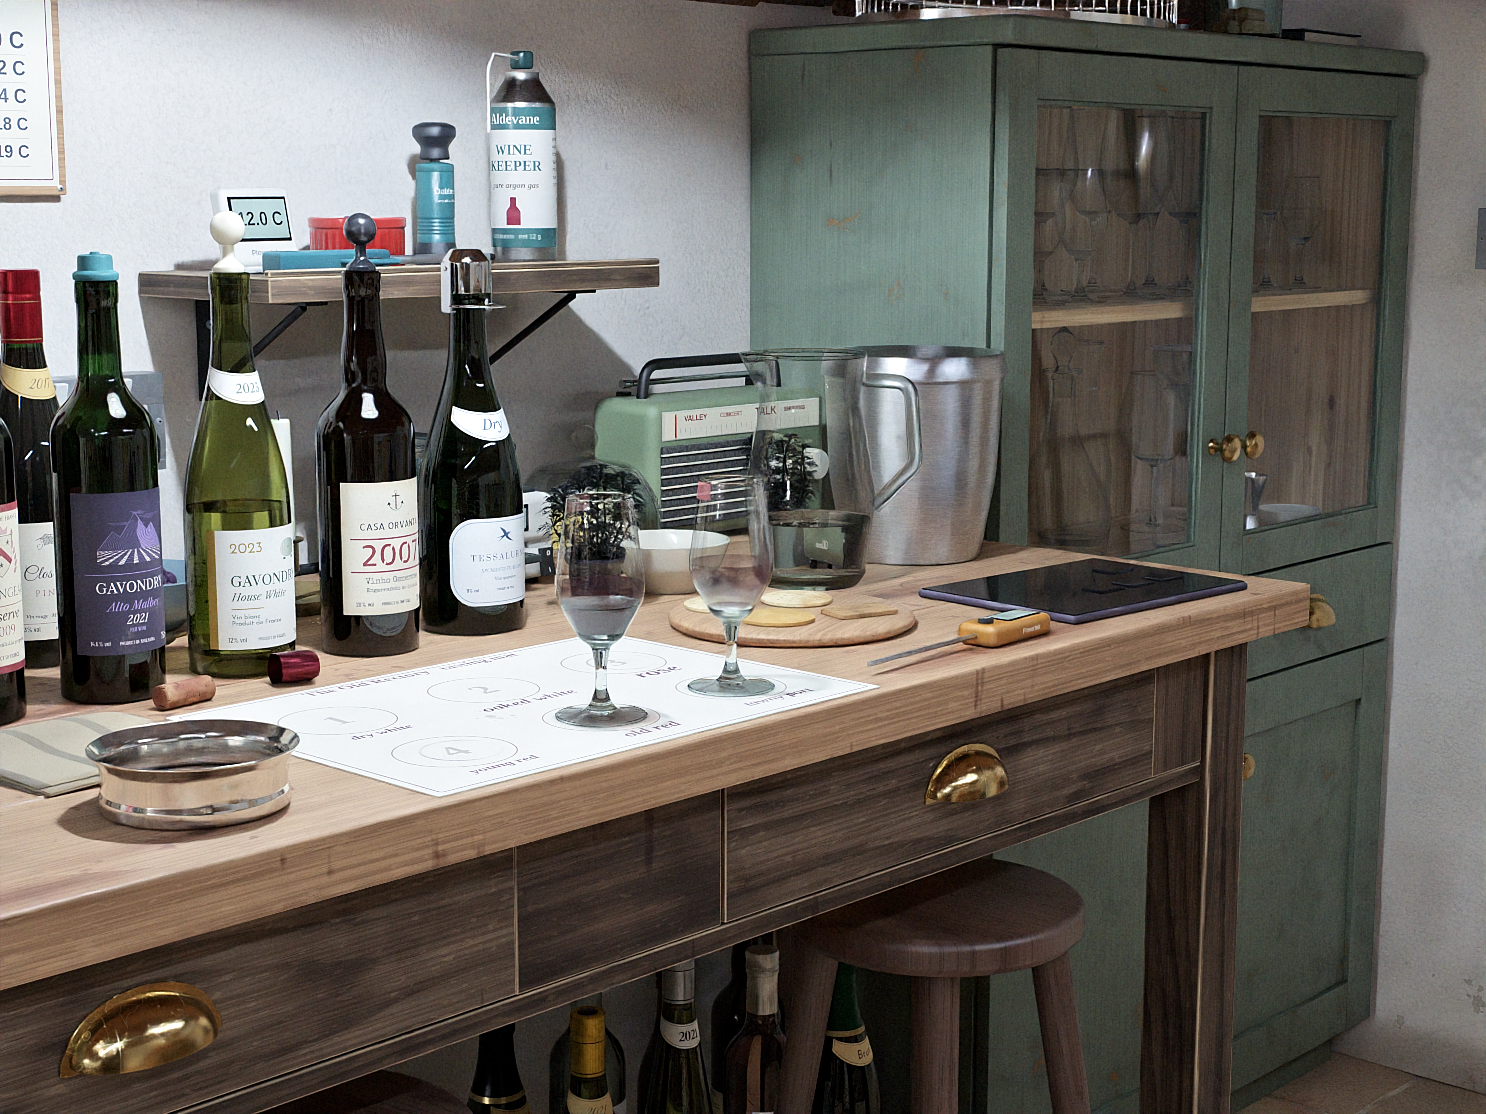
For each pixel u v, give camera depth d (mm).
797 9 2603
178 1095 1294
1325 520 2910
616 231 2434
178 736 1395
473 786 1390
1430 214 2988
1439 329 2998
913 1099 2117
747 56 2552
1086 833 2595
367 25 2163
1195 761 2085
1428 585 3053
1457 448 3001
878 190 2445
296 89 2112
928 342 2423
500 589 1858
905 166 2416
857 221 2470
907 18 2417
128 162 1992
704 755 1521
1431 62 2962
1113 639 1873
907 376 2147
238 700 1625
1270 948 2949
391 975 1401
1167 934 2142
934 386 2152
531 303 2357
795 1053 1973
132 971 1262
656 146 2463
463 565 1845
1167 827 2127
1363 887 3108
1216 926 2132
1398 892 3139
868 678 1701
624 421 2297
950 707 1718
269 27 2083
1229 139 2635
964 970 1837
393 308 2225
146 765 1384
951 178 2376
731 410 2345
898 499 2180
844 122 2466
